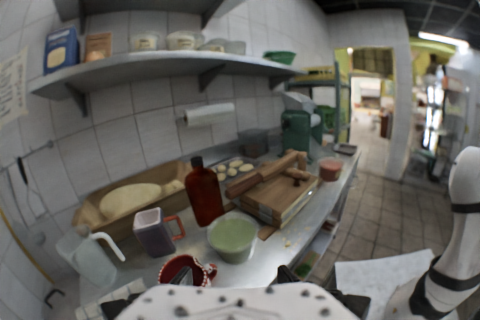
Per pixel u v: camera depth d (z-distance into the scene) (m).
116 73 0.345
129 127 0.560
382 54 3.475
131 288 0.207
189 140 0.797
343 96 2.800
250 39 0.909
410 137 4.116
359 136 4.464
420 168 1.486
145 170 0.618
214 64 0.580
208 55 0.477
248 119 1.068
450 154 1.198
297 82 1.172
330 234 1.064
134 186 0.471
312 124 0.797
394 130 1.753
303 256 0.927
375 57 3.644
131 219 0.355
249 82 0.999
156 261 0.307
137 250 0.330
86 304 0.124
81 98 0.349
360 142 3.860
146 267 0.284
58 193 0.330
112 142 0.515
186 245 0.367
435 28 0.732
